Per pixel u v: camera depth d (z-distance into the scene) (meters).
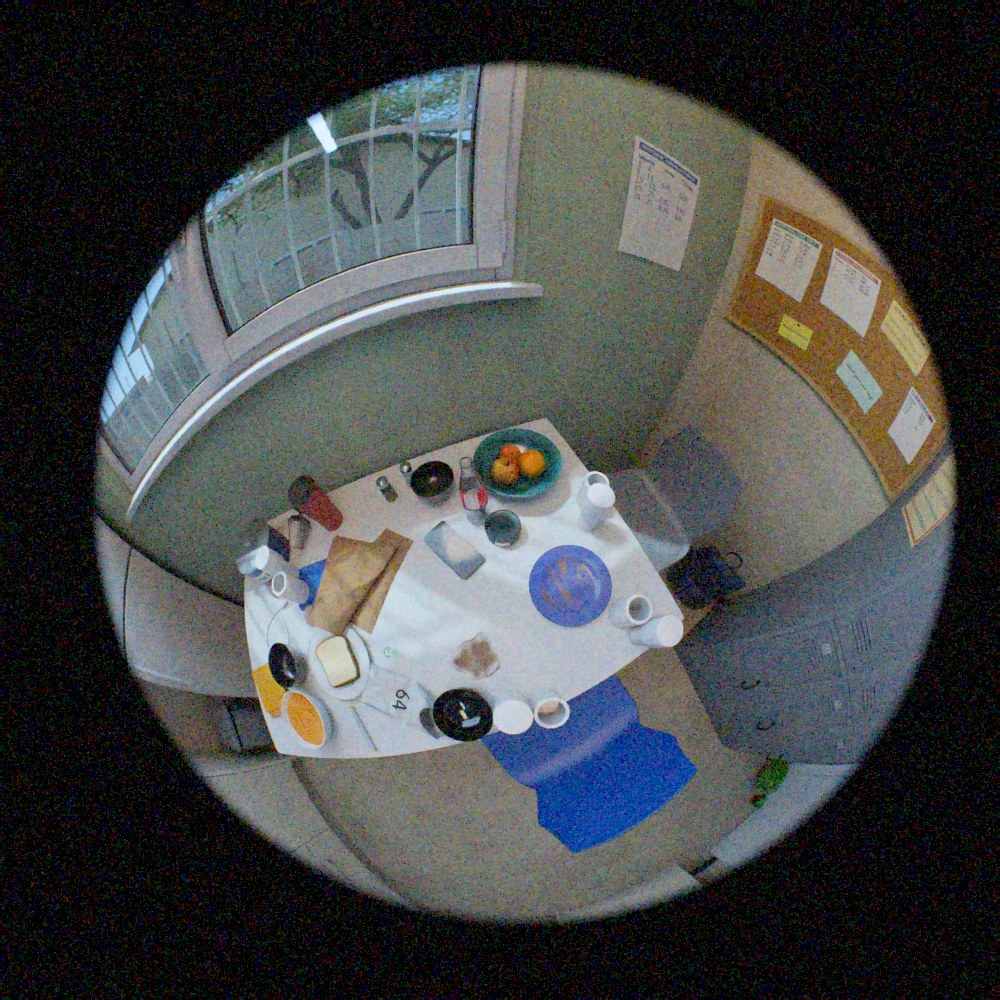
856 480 0.317
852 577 0.241
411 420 0.621
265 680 0.275
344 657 0.377
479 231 0.323
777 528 0.729
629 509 0.981
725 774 0.455
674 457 0.908
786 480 0.648
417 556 0.547
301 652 0.366
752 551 0.886
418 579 0.517
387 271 0.320
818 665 0.246
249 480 0.425
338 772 0.465
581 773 0.397
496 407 0.728
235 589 0.640
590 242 0.382
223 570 0.523
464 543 0.565
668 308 0.625
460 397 0.640
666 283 0.532
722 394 0.830
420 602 0.489
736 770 0.443
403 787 0.525
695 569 1.024
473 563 0.540
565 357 0.675
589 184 0.236
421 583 0.513
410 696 0.367
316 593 0.456
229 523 0.444
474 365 0.578
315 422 0.461
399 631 0.447
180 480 0.220
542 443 0.697
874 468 0.223
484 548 0.571
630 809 0.195
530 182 0.224
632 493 1.019
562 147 0.141
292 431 0.435
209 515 0.363
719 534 1.081
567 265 0.427
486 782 0.621
